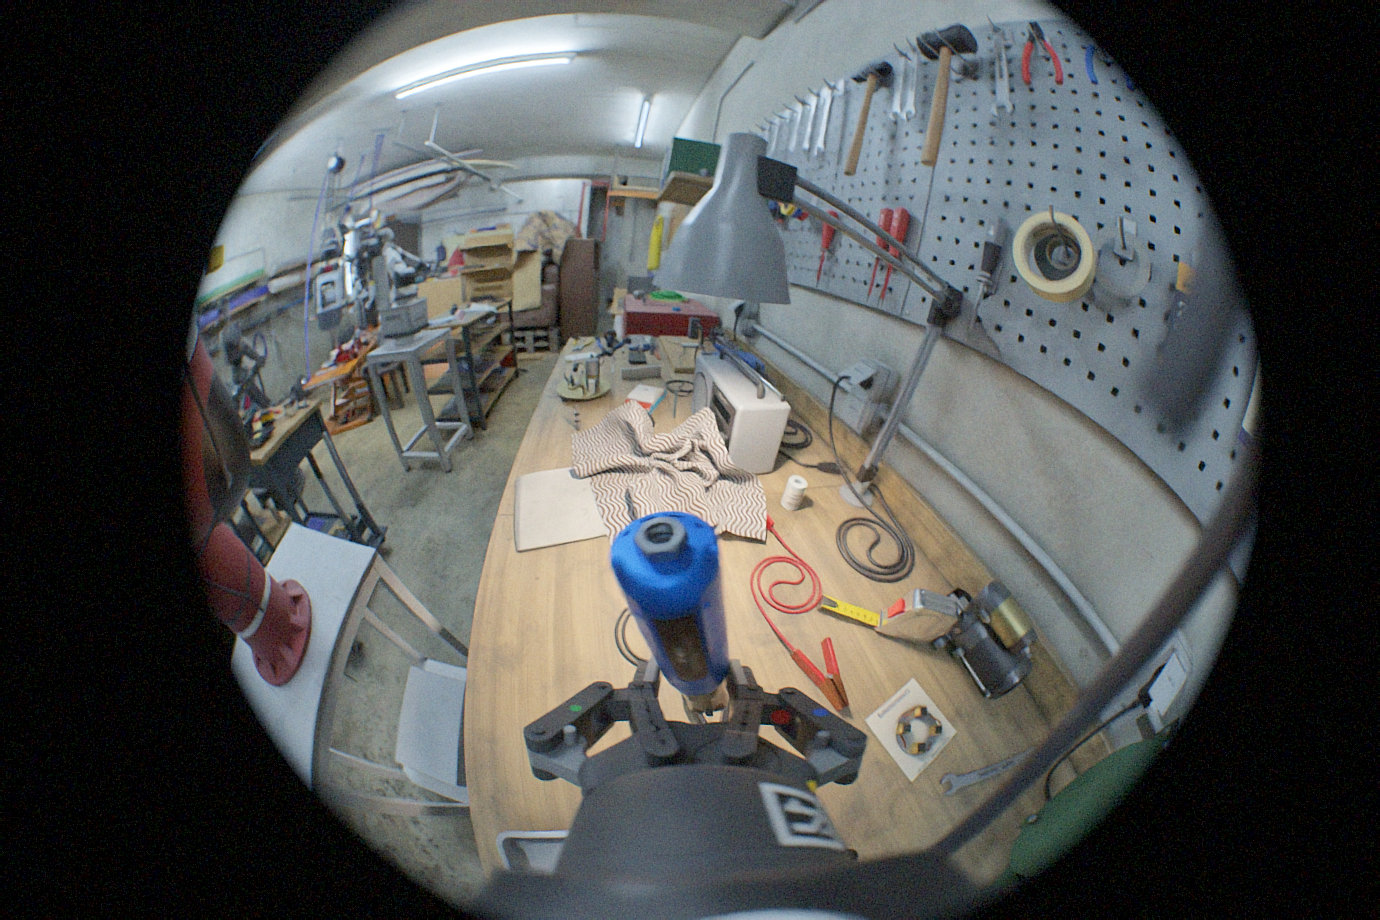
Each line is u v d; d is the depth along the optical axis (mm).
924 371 469
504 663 227
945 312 379
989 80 149
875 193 480
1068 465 238
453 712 410
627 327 1321
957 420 412
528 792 121
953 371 413
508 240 2103
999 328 324
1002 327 319
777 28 579
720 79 1247
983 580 335
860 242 282
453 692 457
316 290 1037
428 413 1300
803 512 515
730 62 1066
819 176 630
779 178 223
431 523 1198
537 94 1376
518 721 180
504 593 297
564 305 3458
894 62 283
